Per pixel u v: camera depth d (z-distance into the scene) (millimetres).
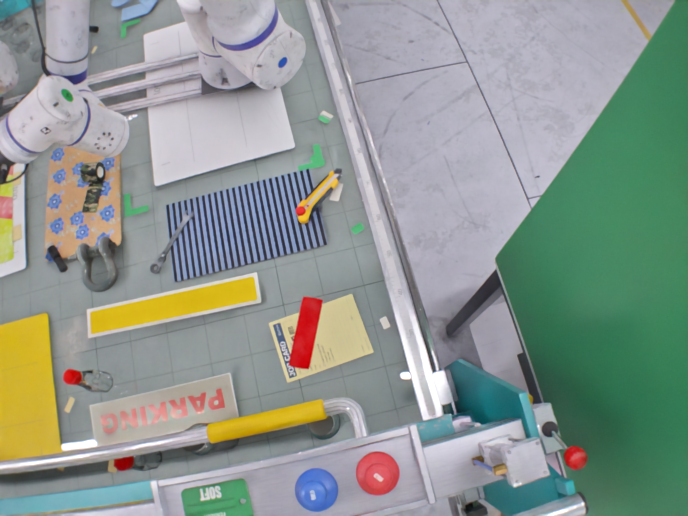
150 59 1400
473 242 2098
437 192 2185
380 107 2353
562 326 836
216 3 860
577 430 856
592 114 2285
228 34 952
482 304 1374
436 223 2137
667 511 574
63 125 784
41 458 741
